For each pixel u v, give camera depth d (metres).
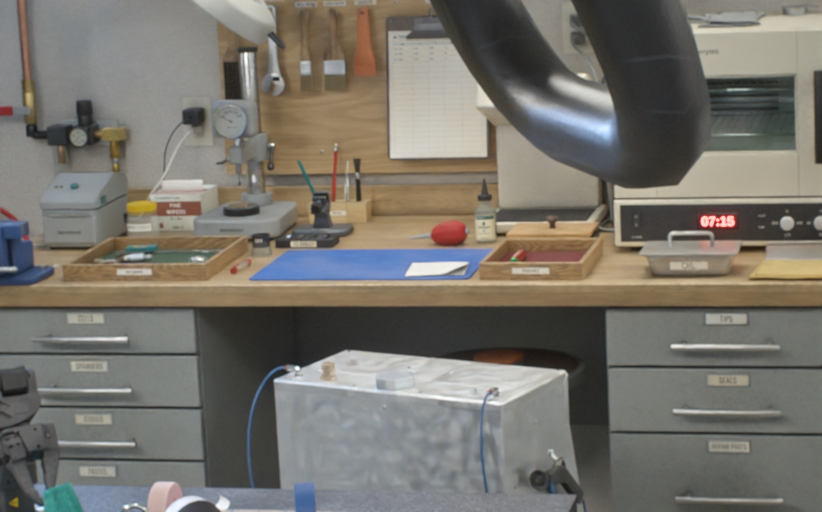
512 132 4.888
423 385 3.826
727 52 4.396
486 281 4.318
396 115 4.980
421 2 4.962
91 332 4.529
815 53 4.359
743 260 4.394
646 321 4.275
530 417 3.775
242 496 3.090
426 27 4.940
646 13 0.179
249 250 4.754
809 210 4.419
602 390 5.046
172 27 5.132
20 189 5.292
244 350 4.791
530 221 4.753
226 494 3.103
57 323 4.541
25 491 2.701
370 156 5.057
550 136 0.211
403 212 5.078
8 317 4.562
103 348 4.530
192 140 5.170
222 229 4.849
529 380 3.821
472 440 3.728
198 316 4.493
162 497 2.904
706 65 4.410
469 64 0.226
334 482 3.892
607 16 0.179
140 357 4.516
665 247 4.312
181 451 4.537
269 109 5.087
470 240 4.742
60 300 4.496
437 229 4.688
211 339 4.571
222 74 5.095
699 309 4.248
